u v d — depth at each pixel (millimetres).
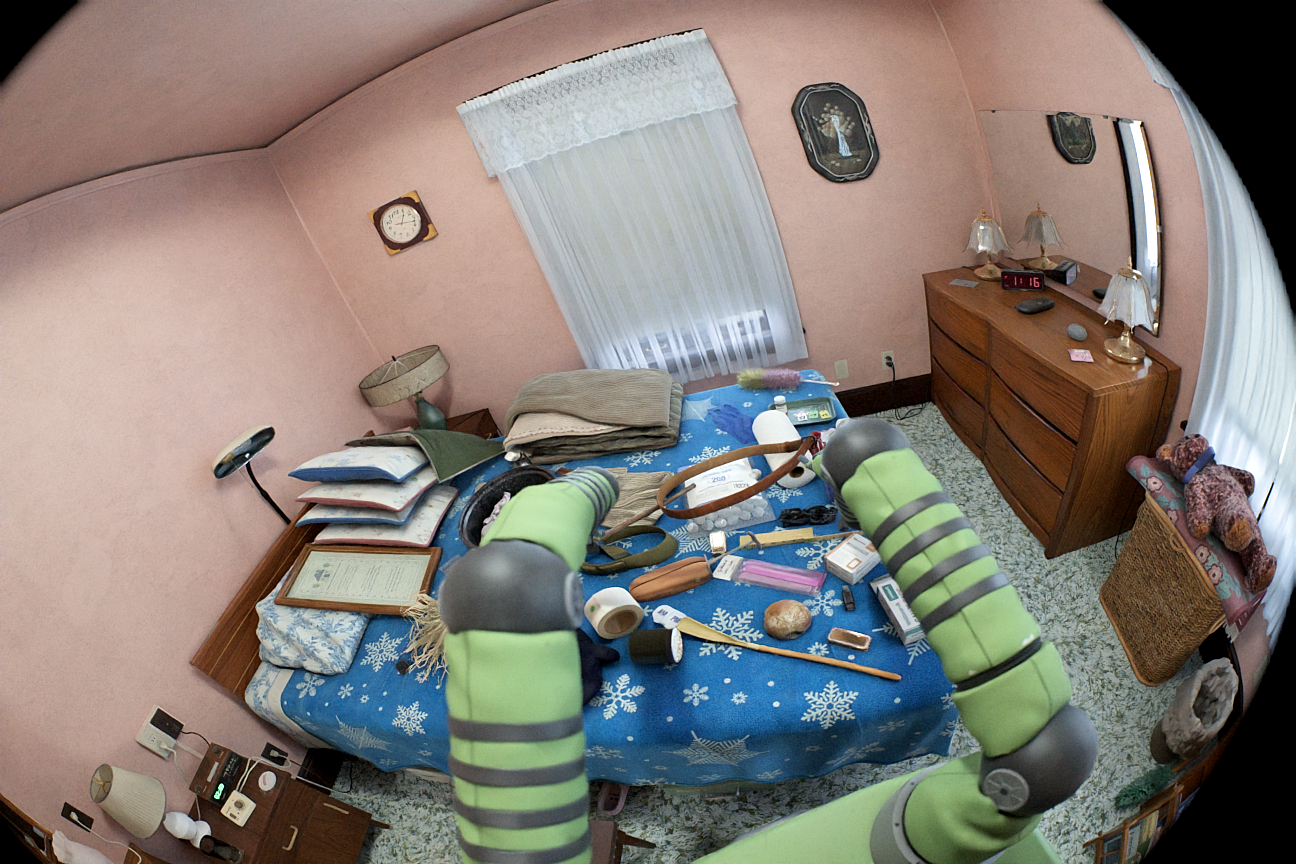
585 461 1882
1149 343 980
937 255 1942
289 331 2070
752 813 1120
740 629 1048
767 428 1477
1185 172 454
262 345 1903
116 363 1219
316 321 2255
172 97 911
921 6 1154
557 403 1939
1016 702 270
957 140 1563
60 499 959
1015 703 270
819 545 1170
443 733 1056
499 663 309
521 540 393
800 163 1815
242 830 869
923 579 383
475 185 2057
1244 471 524
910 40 1302
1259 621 348
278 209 2044
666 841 1122
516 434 1910
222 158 1656
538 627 326
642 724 924
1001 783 249
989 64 1101
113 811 605
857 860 359
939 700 736
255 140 1762
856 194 1852
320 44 1132
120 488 1182
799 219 1979
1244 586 415
